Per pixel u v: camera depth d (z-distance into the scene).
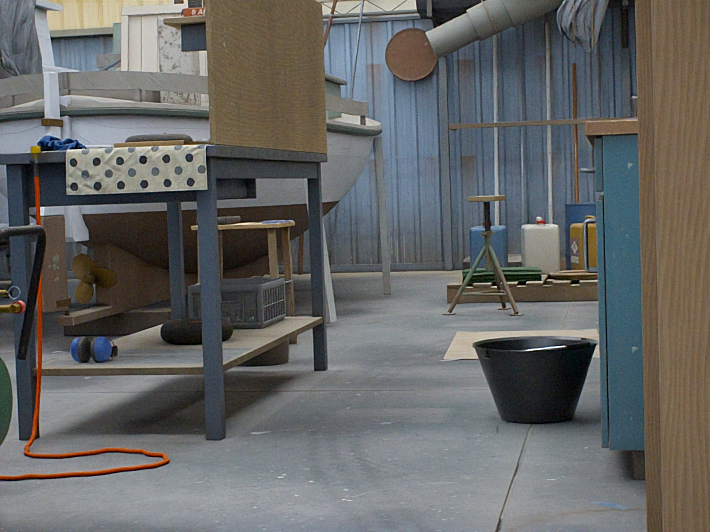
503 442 4.127
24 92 7.090
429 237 12.502
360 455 4.002
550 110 12.033
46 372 4.427
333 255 12.644
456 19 10.998
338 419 4.637
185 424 4.641
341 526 3.171
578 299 8.821
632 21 12.036
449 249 12.317
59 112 6.871
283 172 5.236
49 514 3.391
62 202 4.419
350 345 6.794
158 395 5.330
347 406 4.905
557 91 12.216
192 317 5.507
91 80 6.994
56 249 6.795
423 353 6.371
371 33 12.471
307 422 4.598
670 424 1.583
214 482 3.699
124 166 4.286
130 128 6.988
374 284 10.967
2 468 3.990
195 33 4.310
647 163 2.511
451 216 12.349
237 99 4.497
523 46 12.232
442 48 10.987
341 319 8.149
